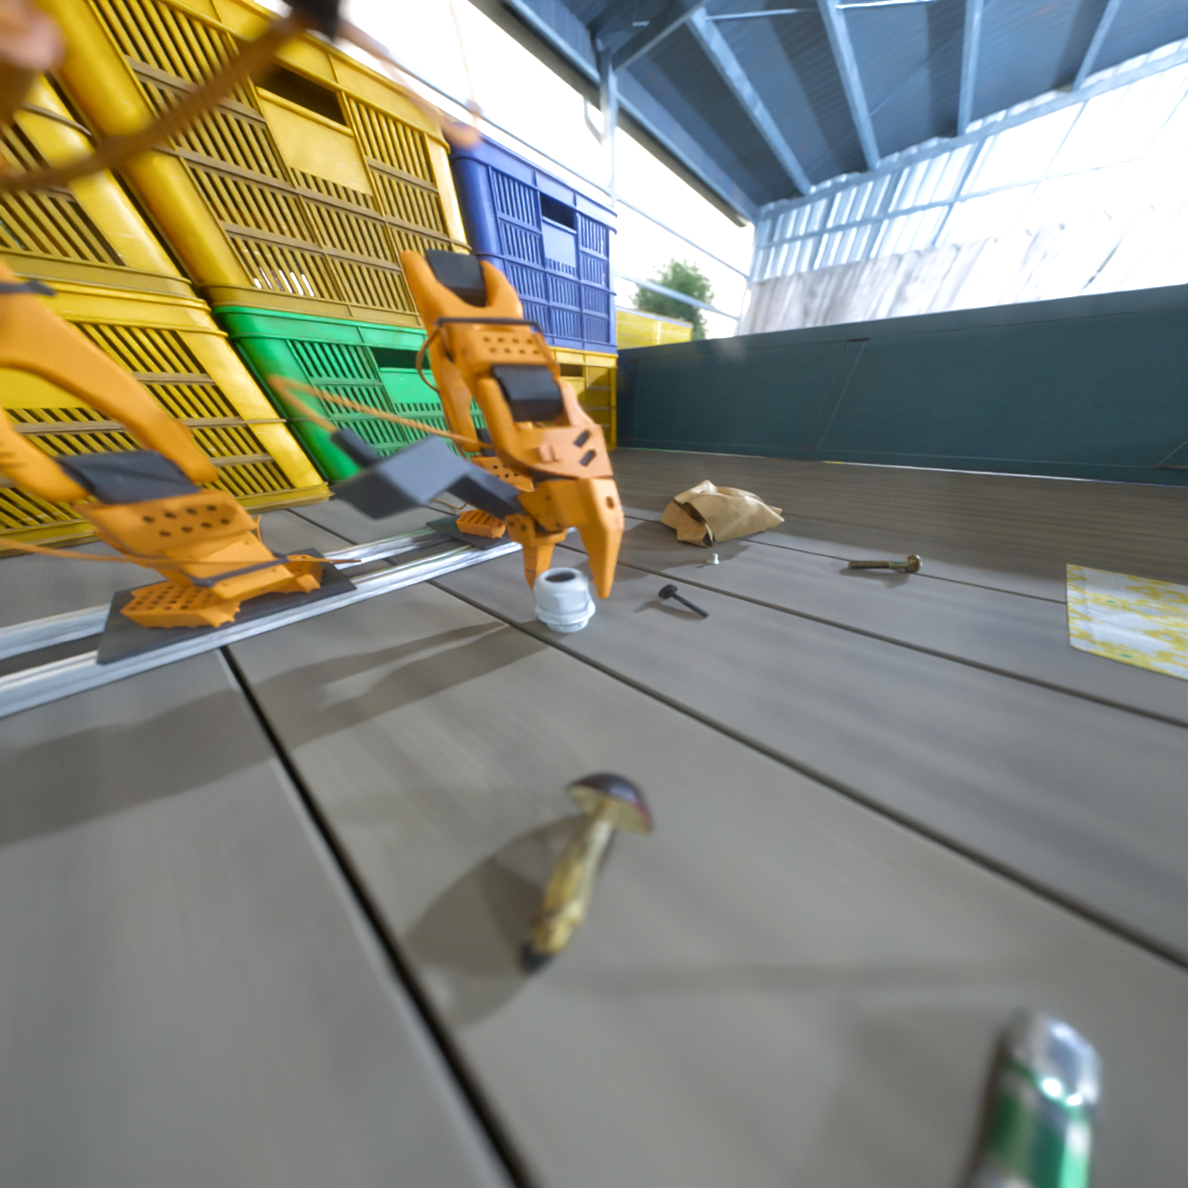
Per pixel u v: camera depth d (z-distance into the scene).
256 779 0.151
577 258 0.701
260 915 0.110
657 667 0.210
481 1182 0.072
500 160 0.534
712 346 0.844
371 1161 0.074
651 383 0.989
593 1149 0.075
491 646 0.230
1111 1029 0.088
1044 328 0.560
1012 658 0.212
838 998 0.093
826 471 0.761
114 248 0.341
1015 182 3.776
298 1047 0.088
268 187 0.392
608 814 0.119
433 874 0.119
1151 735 0.163
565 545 0.391
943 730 0.167
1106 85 3.227
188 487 0.175
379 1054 0.086
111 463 0.153
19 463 0.135
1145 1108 0.078
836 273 4.913
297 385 0.123
